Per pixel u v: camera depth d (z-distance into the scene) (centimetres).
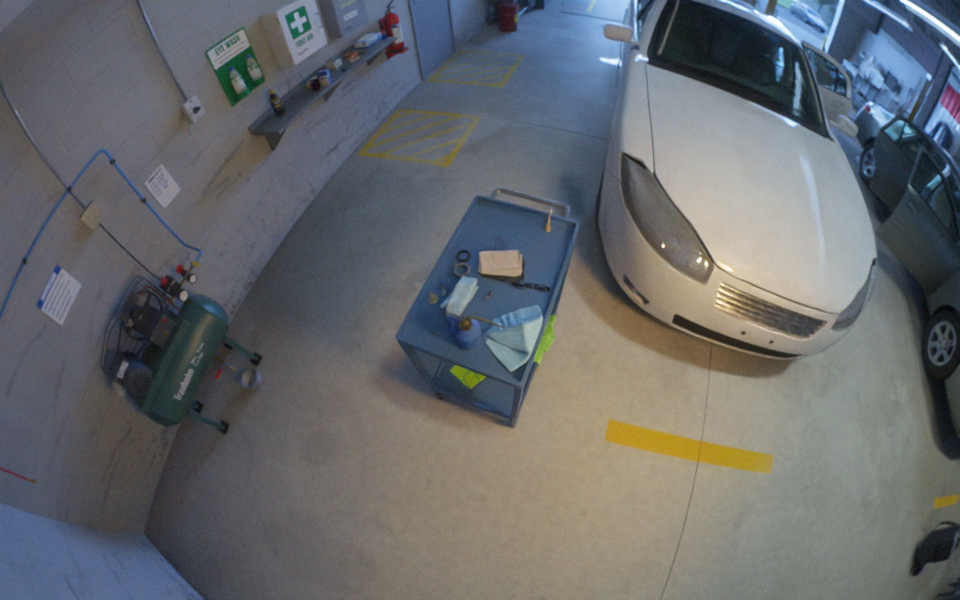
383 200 254.9
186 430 170.8
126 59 79.1
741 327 131.7
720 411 162.2
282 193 228.8
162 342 130.0
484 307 113.5
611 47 403.1
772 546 116.8
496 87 336.0
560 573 130.9
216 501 148.9
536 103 314.8
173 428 167.1
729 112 144.9
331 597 125.8
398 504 152.5
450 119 306.2
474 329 100.5
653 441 159.4
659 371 177.8
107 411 115.3
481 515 148.6
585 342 189.8
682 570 122.4
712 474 145.8
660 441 158.9
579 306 201.1
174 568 120.9
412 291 212.9
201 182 158.5
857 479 119.3
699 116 145.9
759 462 143.8
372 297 212.6
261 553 135.6
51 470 67.9
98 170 90.7
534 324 104.0
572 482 153.6
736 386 167.9
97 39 56.5
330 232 242.9
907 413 126.8
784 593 97.9
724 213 124.7
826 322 111.1
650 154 141.4
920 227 130.0
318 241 239.6
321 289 218.2
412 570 135.2
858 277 105.6
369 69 267.8
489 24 461.9
